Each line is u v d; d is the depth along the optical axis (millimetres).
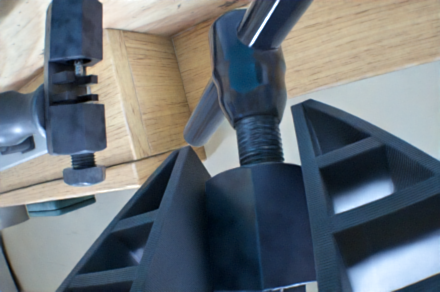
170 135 284
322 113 59
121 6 213
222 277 58
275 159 65
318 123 63
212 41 75
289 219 58
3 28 177
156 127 271
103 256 56
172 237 53
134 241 59
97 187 266
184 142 299
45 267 550
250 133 66
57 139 102
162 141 274
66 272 509
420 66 218
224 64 70
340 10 231
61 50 101
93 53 107
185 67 309
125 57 255
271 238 56
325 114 58
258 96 66
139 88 262
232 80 68
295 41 254
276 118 69
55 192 302
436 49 198
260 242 55
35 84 302
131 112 250
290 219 58
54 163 301
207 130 106
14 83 296
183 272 52
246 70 67
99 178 108
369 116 246
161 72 291
